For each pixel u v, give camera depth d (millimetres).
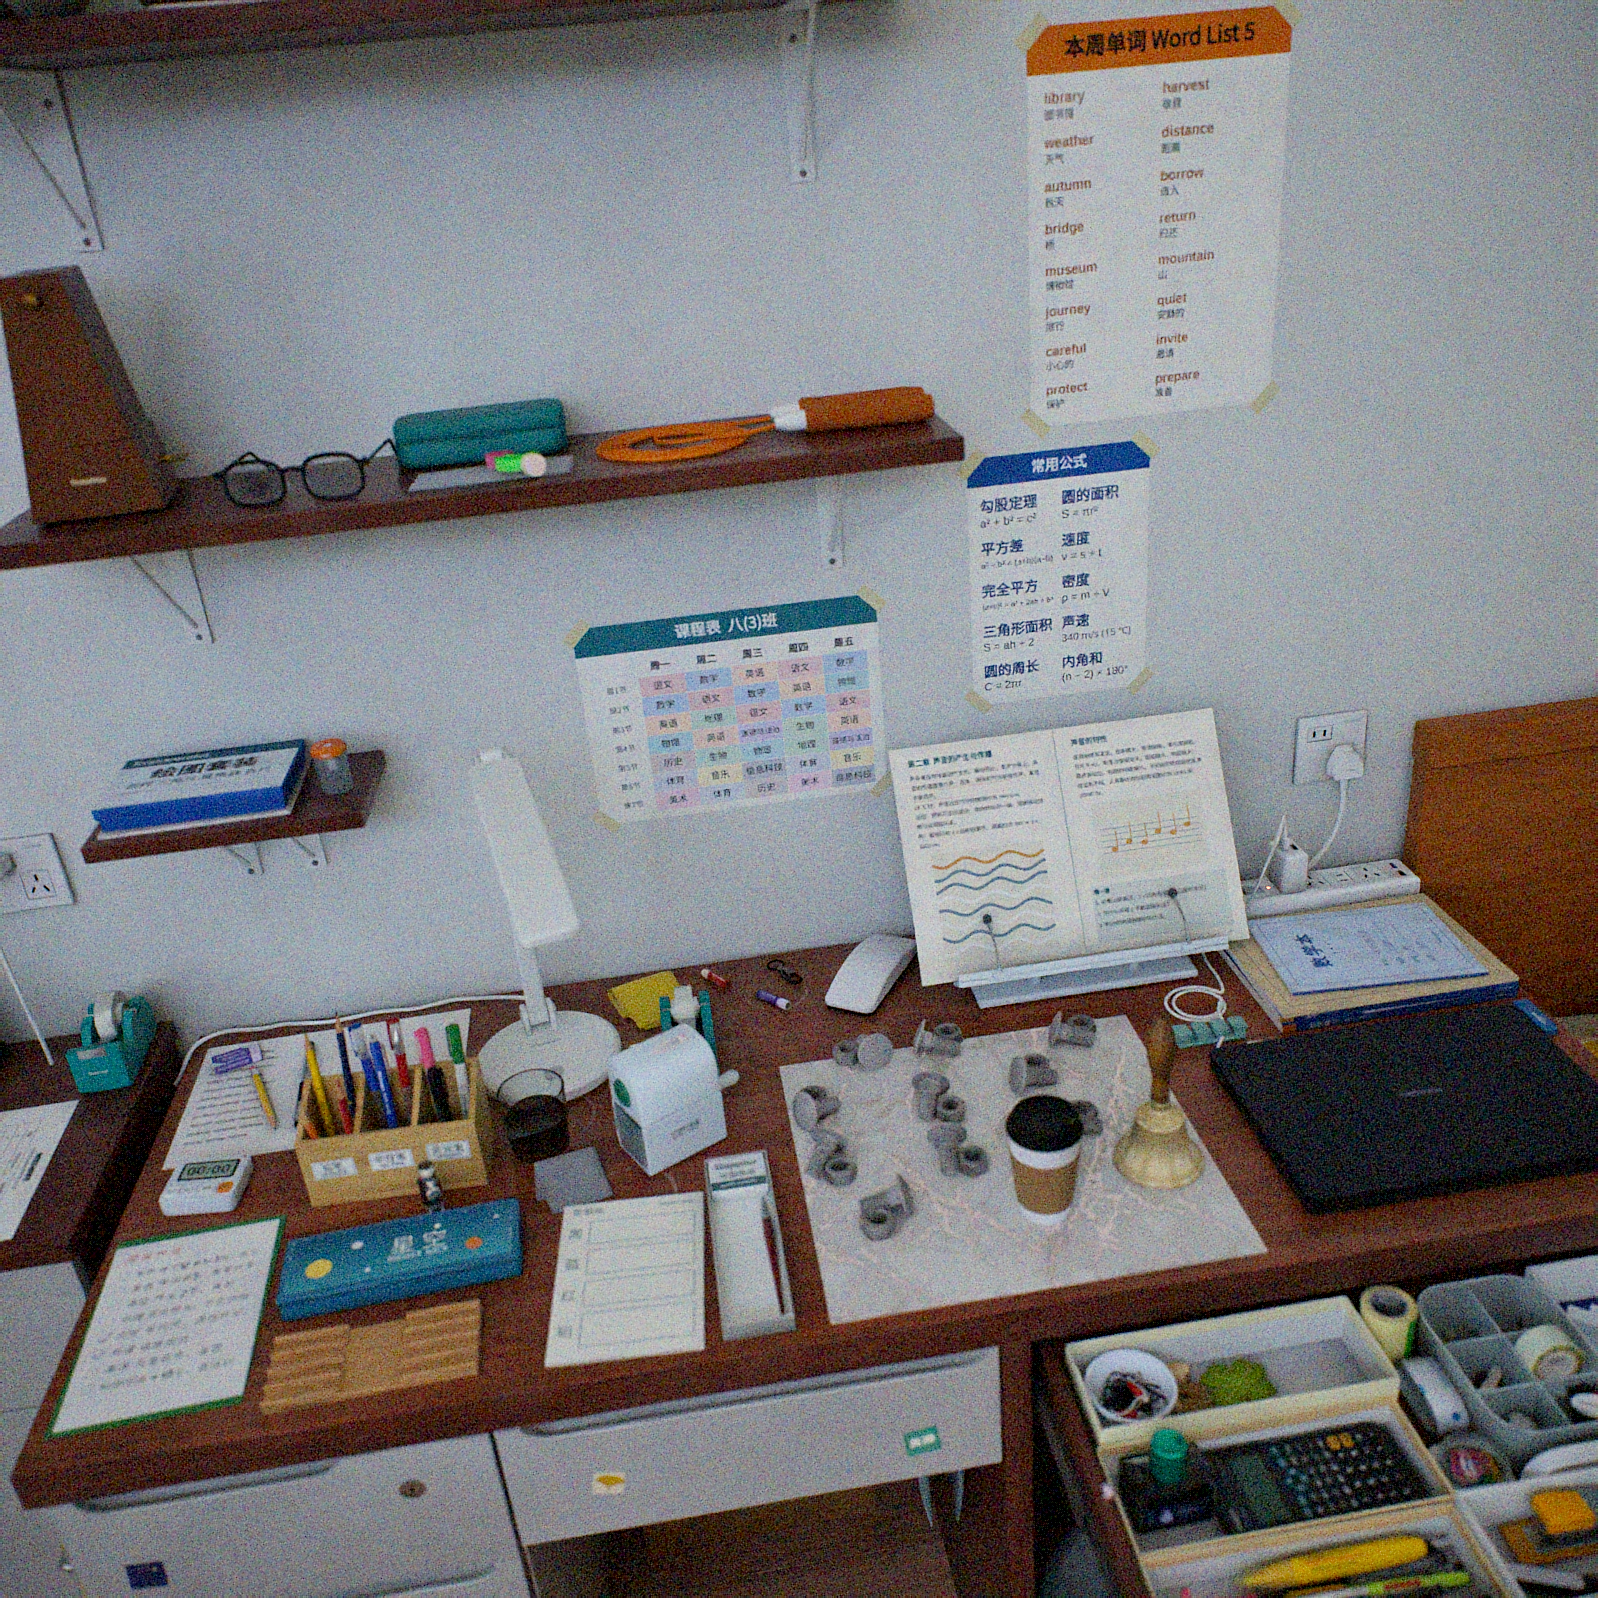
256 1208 1359
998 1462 1250
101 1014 1520
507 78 1279
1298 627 1619
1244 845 1735
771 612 1526
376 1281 1223
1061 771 1568
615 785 1588
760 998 1601
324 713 1509
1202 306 1448
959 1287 1190
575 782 1581
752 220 1357
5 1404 1366
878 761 1619
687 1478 1207
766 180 1344
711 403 1425
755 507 1476
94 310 1233
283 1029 1634
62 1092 1506
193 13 1050
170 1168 1422
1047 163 1370
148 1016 1576
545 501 1237
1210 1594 1053
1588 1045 1727
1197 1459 1110
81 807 1517
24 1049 1587
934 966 1539
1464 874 1730
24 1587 1471
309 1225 1331
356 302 1342
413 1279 1227
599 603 1497
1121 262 1419
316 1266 1245
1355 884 1668
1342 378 1501
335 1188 1346
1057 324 1436
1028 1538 1297
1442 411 1531
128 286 1310
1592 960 1814
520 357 1382
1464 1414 1145
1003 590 1551
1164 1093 1267
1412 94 1389
